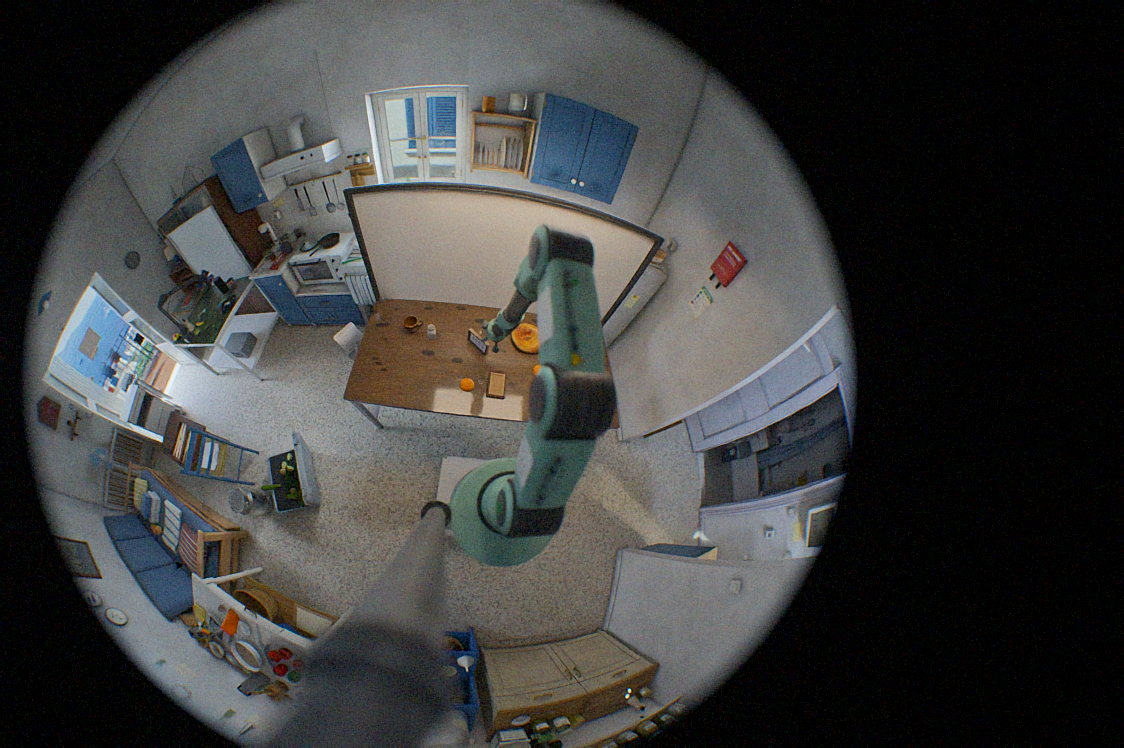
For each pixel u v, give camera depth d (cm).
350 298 197.8
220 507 155.9
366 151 120.5
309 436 192.9
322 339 239.1
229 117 58.9
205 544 102.3
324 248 172.8
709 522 115.4
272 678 39.1
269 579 130.3
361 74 61.7
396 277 141.4
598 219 81.7
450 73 64.4
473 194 86.8
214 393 213.0
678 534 130.5
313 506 152.2
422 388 130.0
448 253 120.6
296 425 197.3
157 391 158.9
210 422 196.5
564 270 33.2
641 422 154.1
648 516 146.9
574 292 32.6
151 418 140.6
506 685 59.5
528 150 96.8
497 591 134.6
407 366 136.1
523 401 125.3
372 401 127.1
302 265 168.6
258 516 157.2
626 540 140.7
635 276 100.5
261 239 177.5
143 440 151.0
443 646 6.2
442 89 81.2
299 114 81.2
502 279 131.6
